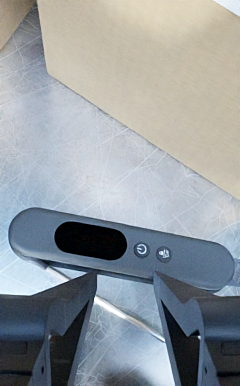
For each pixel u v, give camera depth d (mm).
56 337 132
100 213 225
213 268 204
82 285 136
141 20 159
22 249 191
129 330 204
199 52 155
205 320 92
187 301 115
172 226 229
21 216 197
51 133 239
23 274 205
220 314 93
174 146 231
